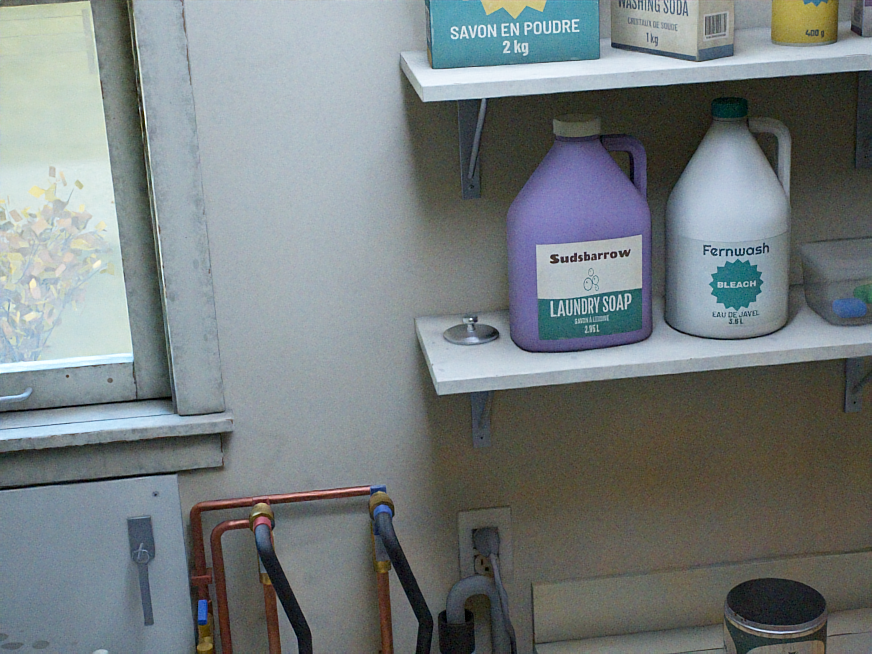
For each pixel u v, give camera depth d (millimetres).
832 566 2198
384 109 1924
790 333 1888
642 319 1873
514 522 2132
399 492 2096
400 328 2020
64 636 2092
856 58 1733
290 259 1972
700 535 2175
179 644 2117
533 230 1814
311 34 1883
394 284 2000
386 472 2084
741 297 1853
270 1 1865
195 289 1953
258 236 1957
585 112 1957
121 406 2051
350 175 1946
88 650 2103
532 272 1831
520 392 2070
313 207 1953
